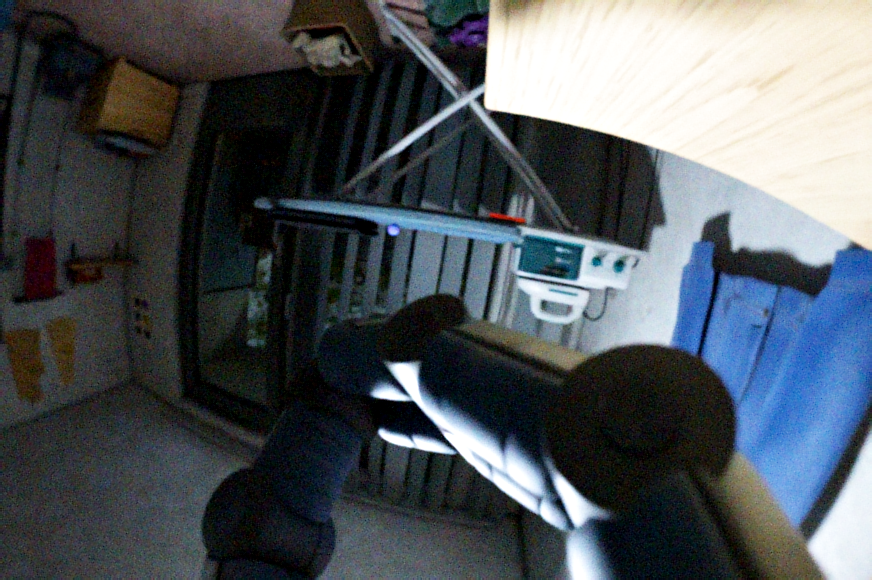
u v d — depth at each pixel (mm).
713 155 87
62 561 380
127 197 1566
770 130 55
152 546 676
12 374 731
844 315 183
